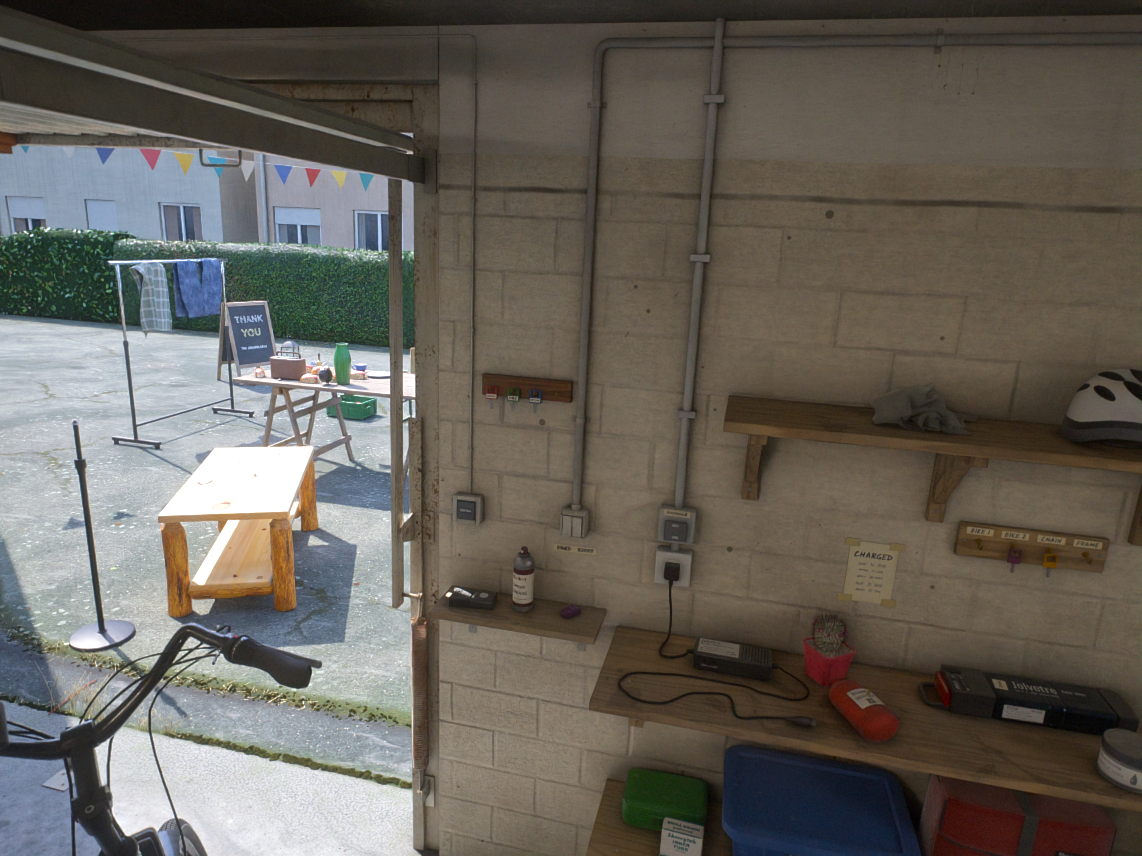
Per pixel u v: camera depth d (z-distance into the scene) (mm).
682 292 1659
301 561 4175
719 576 1799
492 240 1731
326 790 2488
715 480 1744
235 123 1131
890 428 1439
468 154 1696
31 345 10555
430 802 2222
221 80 1171
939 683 1639
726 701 1596
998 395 1560
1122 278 1458
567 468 1823
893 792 1718
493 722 2053
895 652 1743
